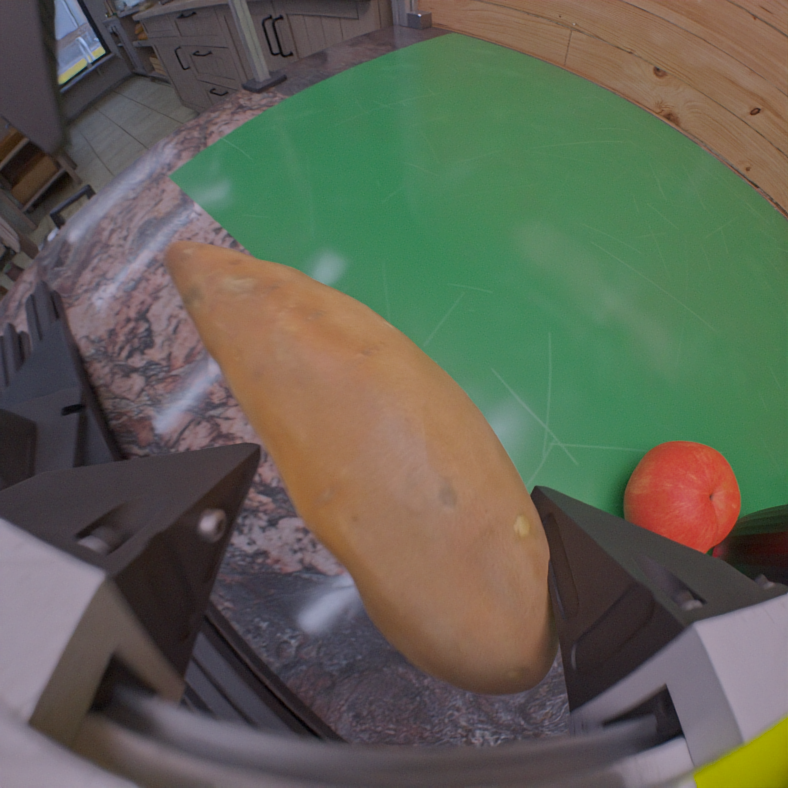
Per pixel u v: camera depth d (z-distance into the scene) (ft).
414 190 1.140
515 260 1.021
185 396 0.956
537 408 0.877
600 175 1.142
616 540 0.221
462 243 1.051
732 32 0.647
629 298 0.961
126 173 1.416
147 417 0.945
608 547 0.210
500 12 1.400
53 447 0.737
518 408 0.880
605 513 0.273
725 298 0.945
